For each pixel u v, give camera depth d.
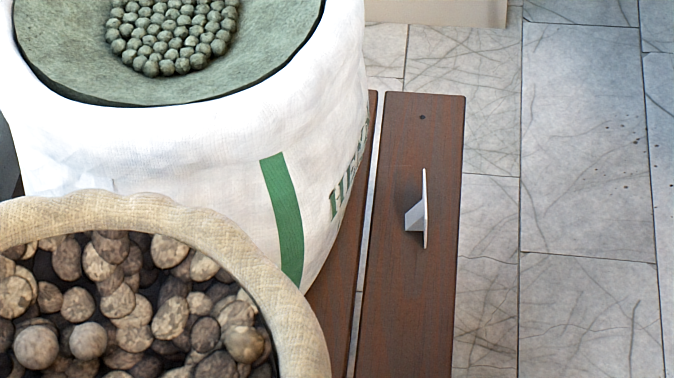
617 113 2.019
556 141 1.993
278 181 1.318
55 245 1.208
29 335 1.135
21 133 1.334
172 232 1.187
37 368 1.134
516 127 2.022
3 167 1.794
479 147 2.002
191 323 1.156
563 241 1.864
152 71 1.353
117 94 1.296
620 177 1.932
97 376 1.137
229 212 1.317
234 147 1.259
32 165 1.379
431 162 1.648
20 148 1.393
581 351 1.737
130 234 1.199
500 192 1.937
